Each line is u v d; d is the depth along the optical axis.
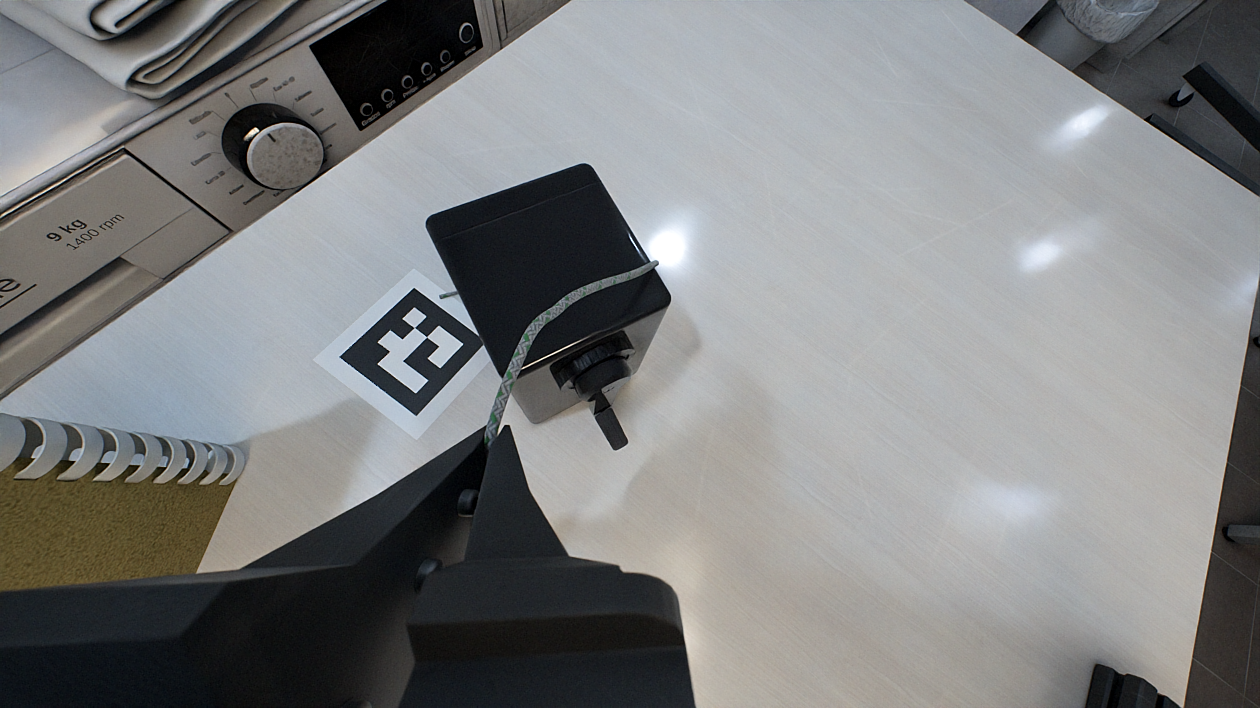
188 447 0.253
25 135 0.281
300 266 0.317
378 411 0.296
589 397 0.216
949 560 0.327
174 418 0.275
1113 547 0.352
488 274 0.198
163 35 0.287
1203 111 1.987
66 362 0.275
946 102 0.487
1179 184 0.508
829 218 0.409
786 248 0.391
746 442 0.330
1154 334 0.430
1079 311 0.423
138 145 0.313
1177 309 0.445
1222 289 0.465
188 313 0.296
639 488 0.307
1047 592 0.331
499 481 0.092
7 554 0.166
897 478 0.340
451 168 0.362
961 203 0.443
